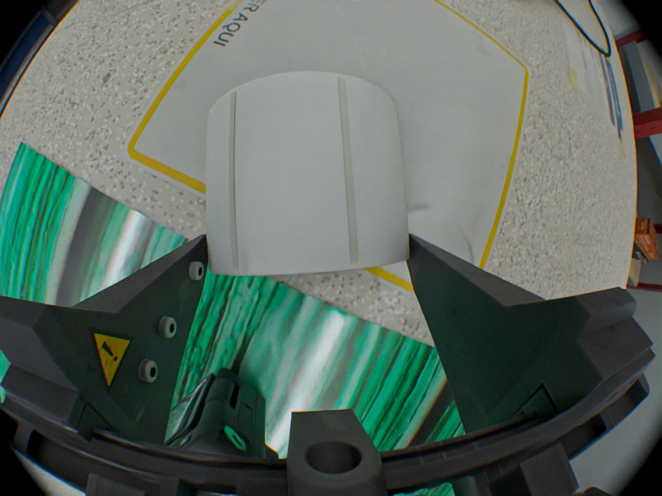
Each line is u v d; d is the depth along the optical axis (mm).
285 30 153
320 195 79
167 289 76
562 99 207
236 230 83
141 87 136
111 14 124
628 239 238
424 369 171
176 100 141
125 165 136
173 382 77
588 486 630
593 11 268
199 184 145
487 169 181
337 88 80
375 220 86
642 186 728
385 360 166
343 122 81
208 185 94
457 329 82
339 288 161
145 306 65
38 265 120
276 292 153
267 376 152
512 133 188
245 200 81
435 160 173
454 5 181
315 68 157
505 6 196
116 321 52
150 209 140
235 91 82
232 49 146
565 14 229
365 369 163
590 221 213
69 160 126
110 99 131
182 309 85
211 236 93
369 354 163
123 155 135
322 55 158
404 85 169
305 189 79
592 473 665
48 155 121
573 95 213
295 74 78
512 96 189
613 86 248
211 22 142
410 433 171
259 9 149
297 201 79
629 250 239
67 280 126
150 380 60
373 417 165
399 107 168
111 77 130
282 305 153
